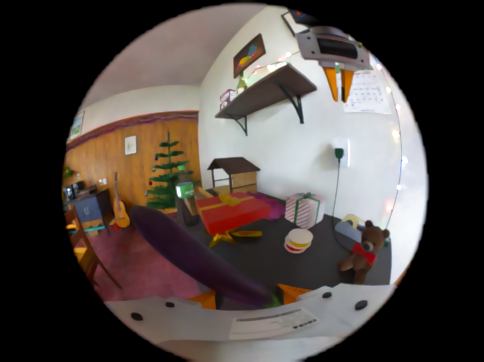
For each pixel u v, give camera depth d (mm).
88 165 883
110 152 1234
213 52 948
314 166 505
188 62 1047
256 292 93
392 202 199
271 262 266
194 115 2062
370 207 291
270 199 673
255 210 291
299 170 582
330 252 253
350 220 295
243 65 706
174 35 387
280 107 581
